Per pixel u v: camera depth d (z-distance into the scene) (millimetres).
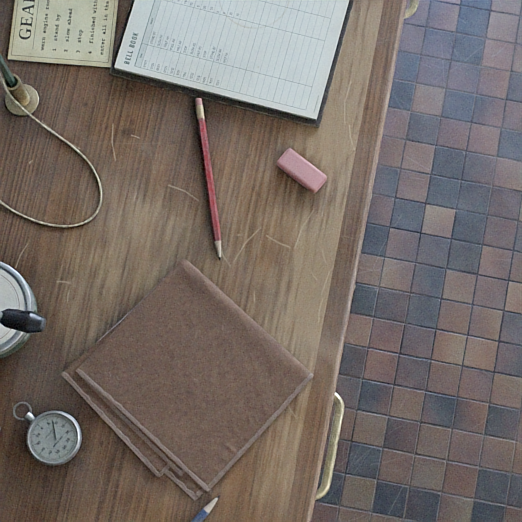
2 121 1179
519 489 1992
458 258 2070
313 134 1177
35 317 948
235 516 1103
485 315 2051
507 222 2084
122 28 1199
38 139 1175
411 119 2121
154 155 1172
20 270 1149
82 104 1182
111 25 1197
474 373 2031
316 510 1984
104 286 1146
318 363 1132
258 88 1176
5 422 1120
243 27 1188
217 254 1152
